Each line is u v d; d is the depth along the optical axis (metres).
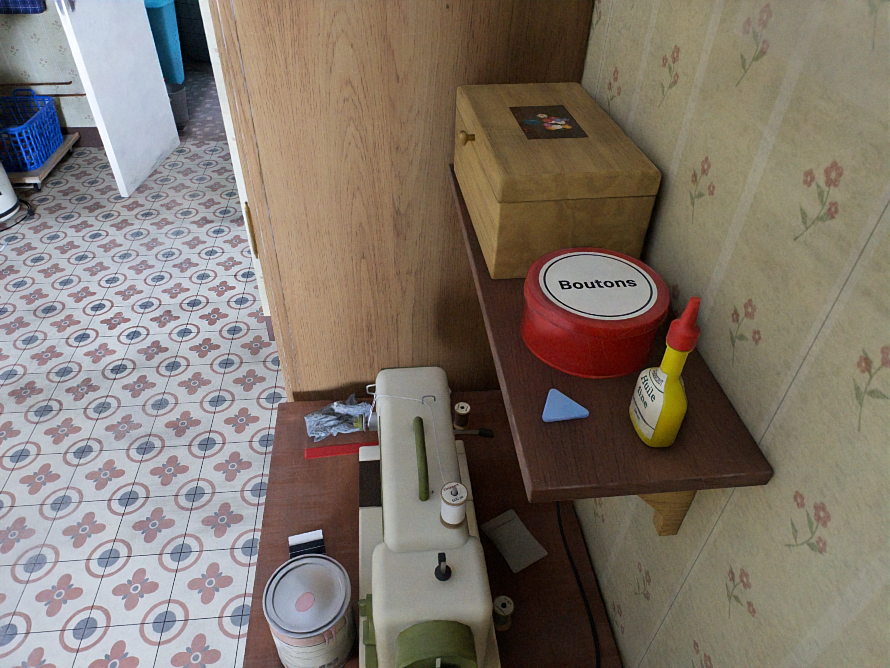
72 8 2.794
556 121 0.722
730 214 0.538
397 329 1.167
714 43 0.549
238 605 1.654
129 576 1.711
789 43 0.451
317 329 1.148
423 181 0.978
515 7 0.828
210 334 2.508
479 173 0.708
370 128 0.915
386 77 0.870
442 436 0.778
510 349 0.596
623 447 0.506
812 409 0.446
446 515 0.667
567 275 0.587
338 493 1.046
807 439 0.453
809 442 0.451
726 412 0.538
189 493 1.923
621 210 0.648
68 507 1.876
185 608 1.645
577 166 0.630
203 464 2.009
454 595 0.629
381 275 1.085
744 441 0.513
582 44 0.867
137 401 2.217
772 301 0.486
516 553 0.948
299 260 1.049
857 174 0.393
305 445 1.124
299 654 0.772
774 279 0.482
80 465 1.997
